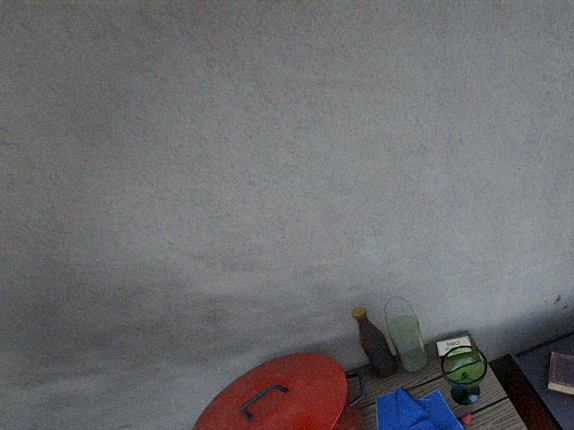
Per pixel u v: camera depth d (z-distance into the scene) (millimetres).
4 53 243
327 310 596
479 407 666
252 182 384
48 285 364
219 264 438
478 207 584
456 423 626
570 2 403
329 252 506
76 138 291
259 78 319
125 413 551
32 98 264
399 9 331
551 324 1178
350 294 594
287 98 341
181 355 517
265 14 290
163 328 468
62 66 259
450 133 455
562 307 1110
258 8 285
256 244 441
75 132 289
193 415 635
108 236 356
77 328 412
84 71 266
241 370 606
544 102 490
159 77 288
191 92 304
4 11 230
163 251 393
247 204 399
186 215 377
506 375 1367
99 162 310
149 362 499
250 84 320
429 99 409
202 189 365
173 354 509
